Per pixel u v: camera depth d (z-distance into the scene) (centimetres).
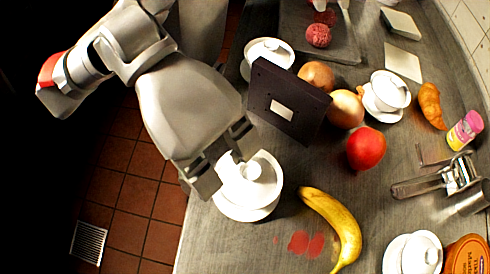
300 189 45.5
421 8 87.8
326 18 65.2
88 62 25.5
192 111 23.3
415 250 36.1
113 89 166.5
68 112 31.9
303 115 45.3
